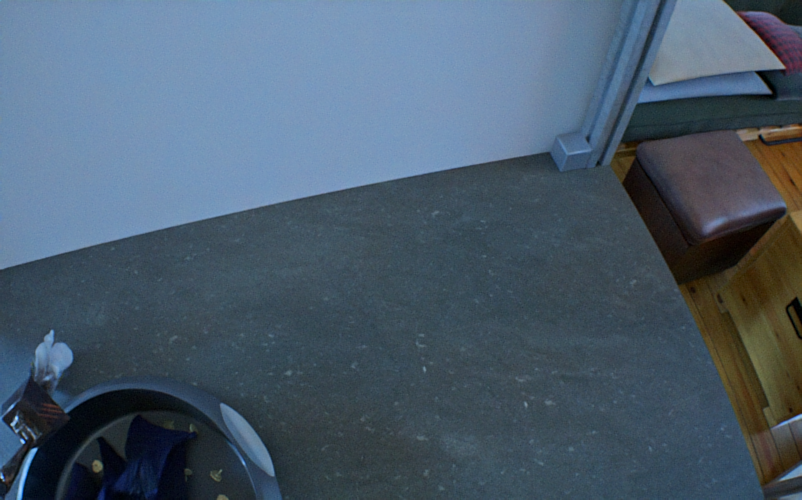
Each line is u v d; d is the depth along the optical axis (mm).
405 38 448
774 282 1086
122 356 505
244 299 540
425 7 422
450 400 471
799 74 1269
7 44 332
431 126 557
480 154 618
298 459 444
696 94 1218
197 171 532
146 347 511
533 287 534
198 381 489
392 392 478
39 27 332
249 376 491
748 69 1159
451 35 455
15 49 339
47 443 403
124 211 553
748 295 1204
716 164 1155
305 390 482
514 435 448
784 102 1286
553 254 555
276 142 525
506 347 498
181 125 472
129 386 429
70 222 542
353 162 581
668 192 1148
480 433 451
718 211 1079
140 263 571
